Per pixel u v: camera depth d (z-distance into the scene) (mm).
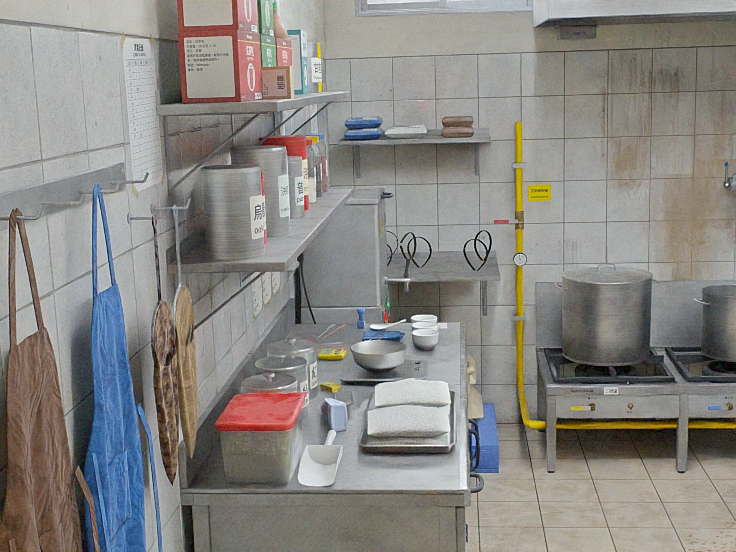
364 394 3031
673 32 4931
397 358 3144
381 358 3121
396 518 2357
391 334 3675
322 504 2348
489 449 4668
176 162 2385
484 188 5140
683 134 5014
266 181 2597
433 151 5127
